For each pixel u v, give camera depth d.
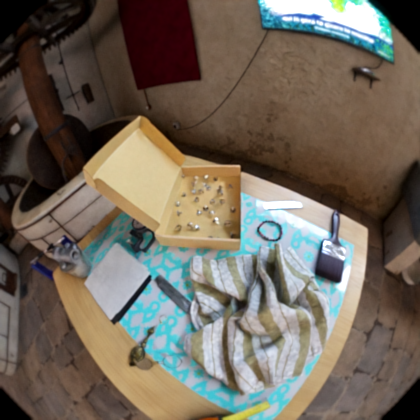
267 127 1.385
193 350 0.230
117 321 0.289
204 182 0.547
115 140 0.327
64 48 1.007
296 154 1.384
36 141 1.117
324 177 1.326
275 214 0.431
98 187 0.281
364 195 1.093
